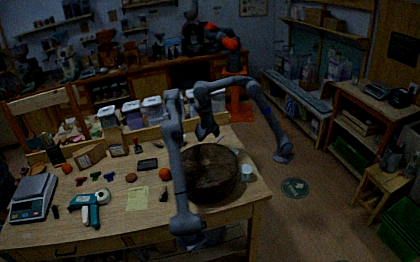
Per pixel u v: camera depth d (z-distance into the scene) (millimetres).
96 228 842
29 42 2679
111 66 2952
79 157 1115
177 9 3213
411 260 1206
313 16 2449
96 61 2968
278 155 1154
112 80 3454
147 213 918
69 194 1002
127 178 1071
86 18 2841
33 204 865
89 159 1158
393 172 1504
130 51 2741
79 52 3055
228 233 1497
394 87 1735
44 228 816
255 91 926
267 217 1836
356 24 2098
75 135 1606
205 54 3087
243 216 1056
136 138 1230
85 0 2703
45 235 786
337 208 1825
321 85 2767
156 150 1291
